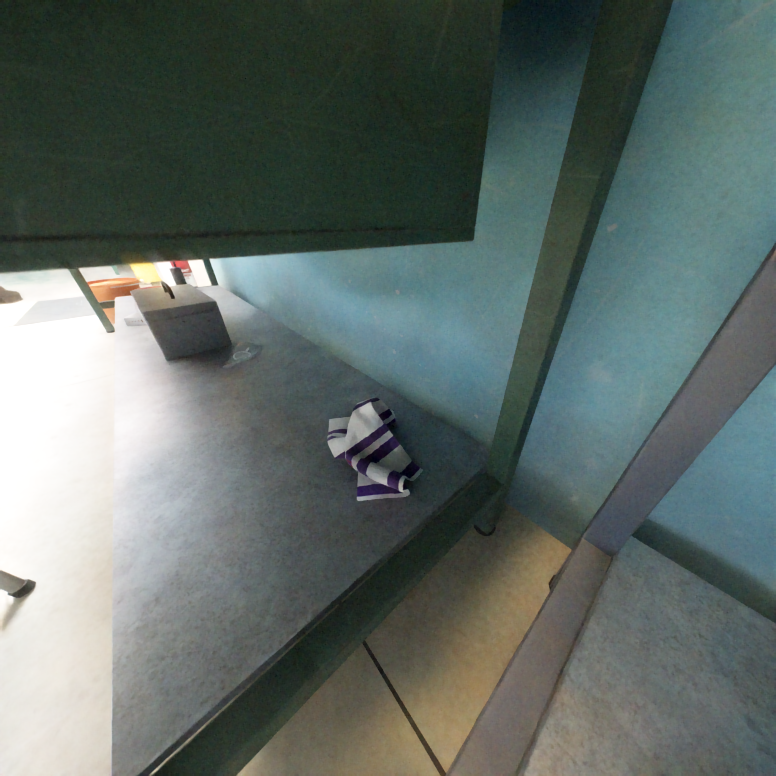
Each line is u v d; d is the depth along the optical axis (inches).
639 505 12.89
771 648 11.21
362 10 4.86
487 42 6.70
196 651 11.17
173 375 31.33
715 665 10.79
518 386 15.40
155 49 3.61
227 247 4.95
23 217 3.46
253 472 19.16
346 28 4.81
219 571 13.73
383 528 15.64
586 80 9.19
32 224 3.53
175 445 21.50
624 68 8.50
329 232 6.05
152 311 31.72
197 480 18.58
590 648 11.23
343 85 5.12
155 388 28.89
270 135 4.72
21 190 3.38
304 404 26.30
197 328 35.33
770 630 11.71
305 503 17.04
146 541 15.03
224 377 30.91
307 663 11.37
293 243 5.65
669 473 11.53
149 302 34.89
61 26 3.13
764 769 8.74
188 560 14.18
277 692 10.67
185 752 9.47
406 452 20.79
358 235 6.51
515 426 16.56
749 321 8.48
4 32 2.94
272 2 4.12
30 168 3.36
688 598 12.71
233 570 13.77
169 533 15.41
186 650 11.20
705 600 12.64
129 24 3.41
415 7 5.38
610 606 12.45
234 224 4.89
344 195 5.93
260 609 12.38
